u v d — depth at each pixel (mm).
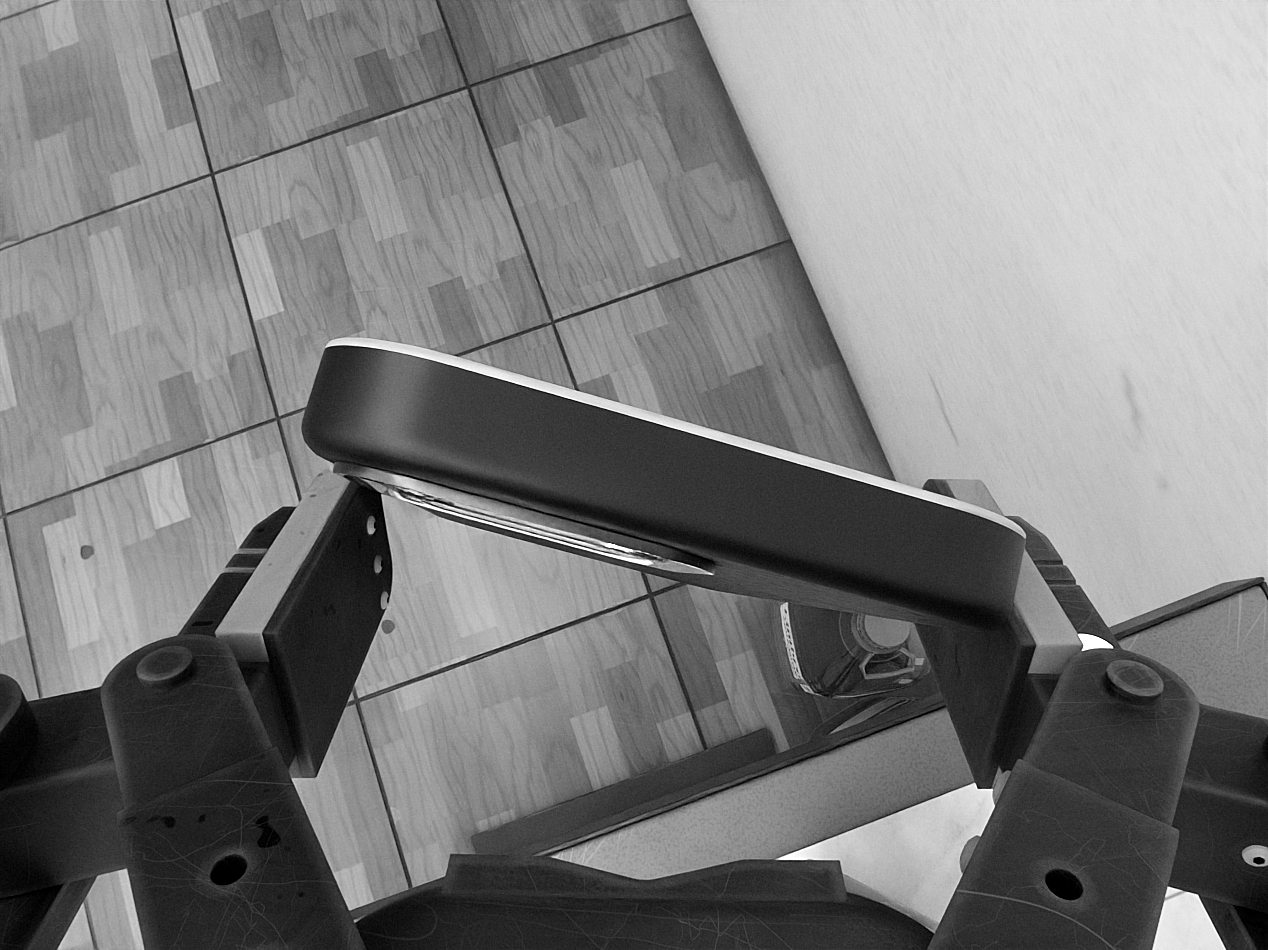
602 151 1431
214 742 77
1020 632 92
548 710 1251
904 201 953
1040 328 777
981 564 83
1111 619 829
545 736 1244
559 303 1378
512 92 1458
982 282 850
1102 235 649
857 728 335
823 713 1240
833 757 322
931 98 820
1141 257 616
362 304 1387
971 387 952
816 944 62
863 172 1031
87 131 1467
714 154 1424
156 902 58
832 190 1146
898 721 324
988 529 84
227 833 63
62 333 1391
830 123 1074
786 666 1204
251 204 1429
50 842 82
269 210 1426
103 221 1430
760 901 65
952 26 743
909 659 1130
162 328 1388
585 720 1247
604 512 79
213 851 61
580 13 1487
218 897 58
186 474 1337
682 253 1390
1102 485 767
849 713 1188
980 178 787
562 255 1395
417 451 77
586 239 1399
